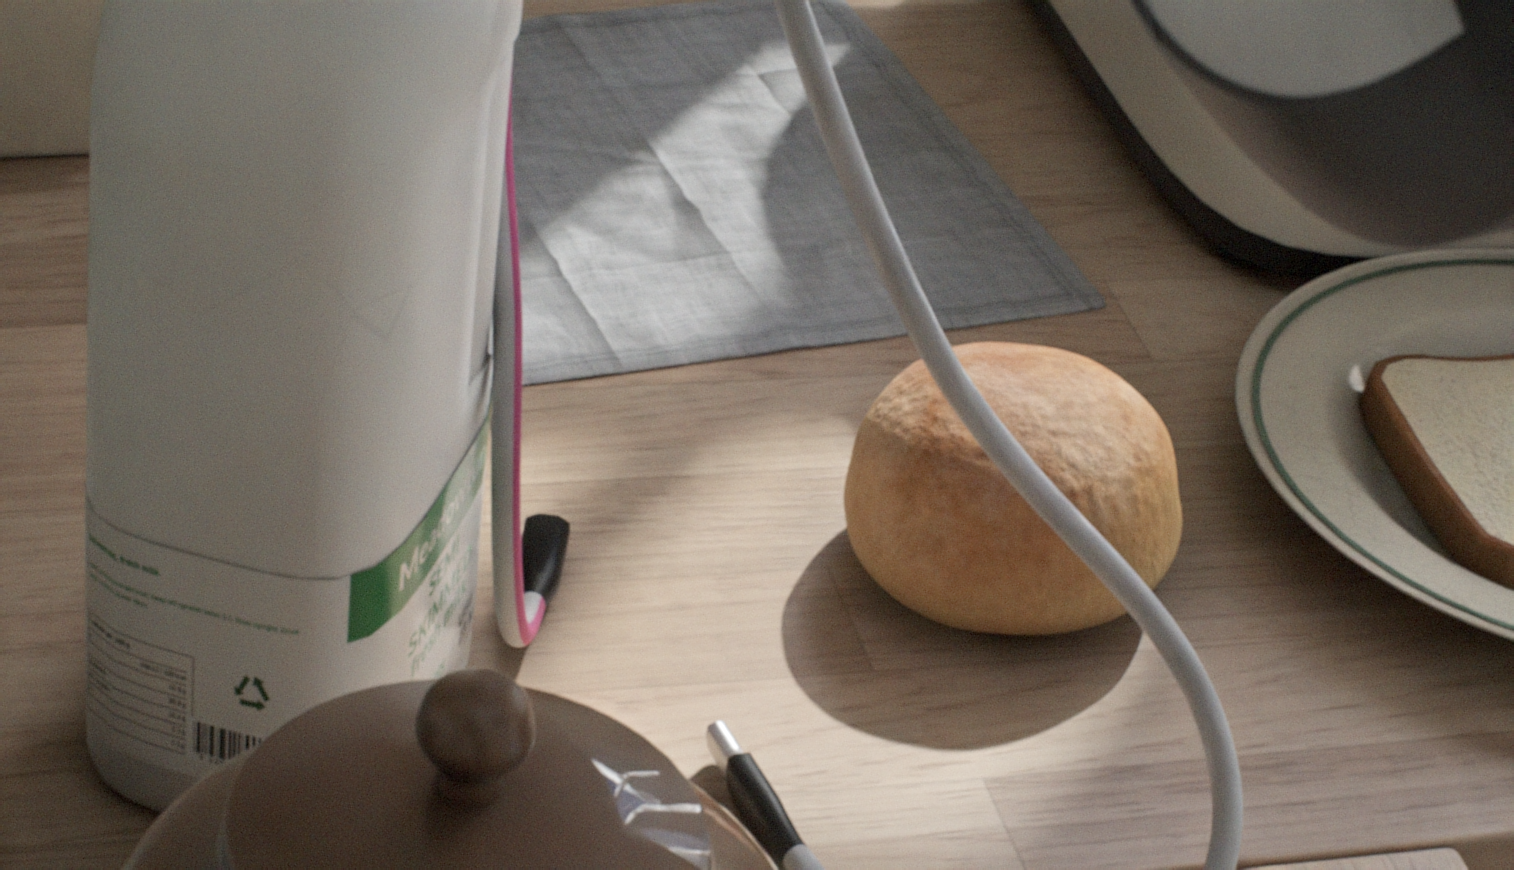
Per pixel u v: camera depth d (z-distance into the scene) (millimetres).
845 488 894
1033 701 861
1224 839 783
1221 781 788
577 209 1028
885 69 1119
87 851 778
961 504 857
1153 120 1060
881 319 996
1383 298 1003
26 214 996
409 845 589
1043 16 1144
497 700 588
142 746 777
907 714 852
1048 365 881
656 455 931
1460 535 911
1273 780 845
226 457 730
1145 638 887
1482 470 932
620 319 982
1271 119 418
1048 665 874
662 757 626
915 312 754
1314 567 921
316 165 691
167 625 757
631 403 950
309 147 690
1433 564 897
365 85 689
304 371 716
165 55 691
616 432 938
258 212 698
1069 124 1105
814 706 851
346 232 699
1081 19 1110
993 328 1001
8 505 881
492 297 785
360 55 688
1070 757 845
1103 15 1092
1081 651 880
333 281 705
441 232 727
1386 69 401
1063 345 997
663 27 1127
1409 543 904
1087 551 787
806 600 886
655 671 855
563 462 924
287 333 711
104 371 732
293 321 710
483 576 879
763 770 829
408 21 692
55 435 909
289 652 752
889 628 880
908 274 751
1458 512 913
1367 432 962
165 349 721
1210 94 426
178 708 768
